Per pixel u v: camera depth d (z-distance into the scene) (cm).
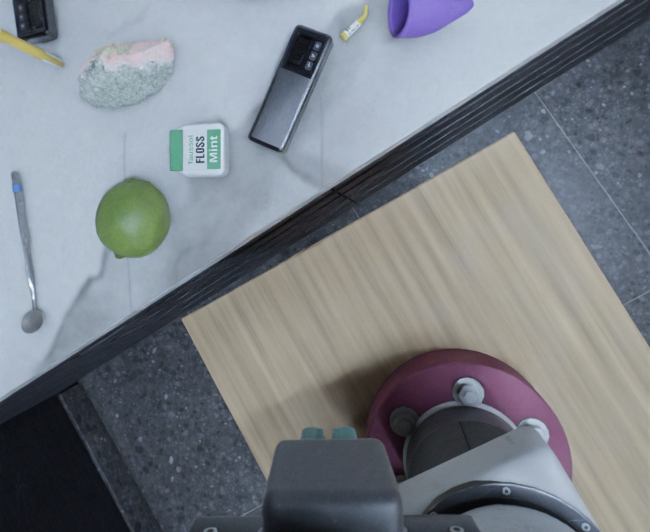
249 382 47.6
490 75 40.1
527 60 40.8
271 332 47.3
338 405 46.1
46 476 122.8
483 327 44.0
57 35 46.2
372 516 10.3
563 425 42.7
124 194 39.5
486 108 88.2
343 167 42.0
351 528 10.3
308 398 46.6
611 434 42.1
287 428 46.9
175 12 44.8
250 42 43.6
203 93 44.2
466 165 44.5
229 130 43.7
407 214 45.3
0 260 47.5
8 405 83.6
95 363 113.8
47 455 126.4
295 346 46.9
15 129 47.4
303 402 46.6
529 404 39.0
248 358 47.6
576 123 127.6
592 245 126.4
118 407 147.9
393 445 40.7
